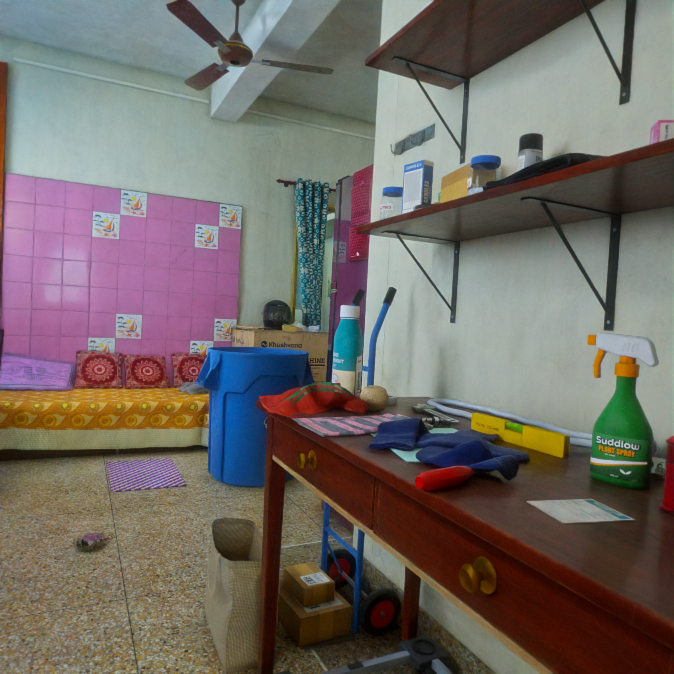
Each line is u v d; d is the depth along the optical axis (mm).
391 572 1848
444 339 1625
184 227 4545
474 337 1502
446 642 1549
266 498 1399
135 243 4385
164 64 4265
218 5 3404
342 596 1945
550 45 1291
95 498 2800
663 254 1023
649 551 562
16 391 3838
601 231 1147
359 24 3537
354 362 1371
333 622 1680
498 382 1411
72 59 4146
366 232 1501
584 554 546
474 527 636
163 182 4481
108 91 4266
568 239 1224
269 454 1385
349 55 3961
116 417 3599
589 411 1159
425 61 1467
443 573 728
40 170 4092
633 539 592
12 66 3979
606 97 1147
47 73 4078
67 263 4178
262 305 4908
